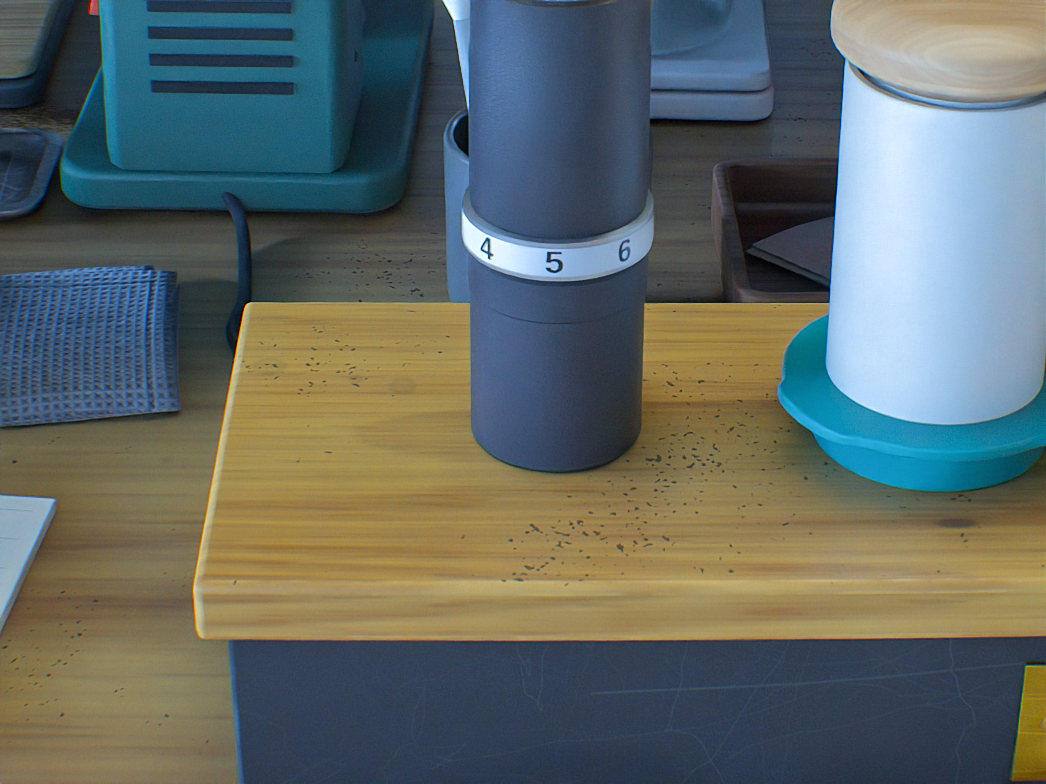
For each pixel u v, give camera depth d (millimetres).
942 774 782
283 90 1097
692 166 1183
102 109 1166
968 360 767
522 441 784
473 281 775
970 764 780
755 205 1128
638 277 773
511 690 760
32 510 914
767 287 1072
